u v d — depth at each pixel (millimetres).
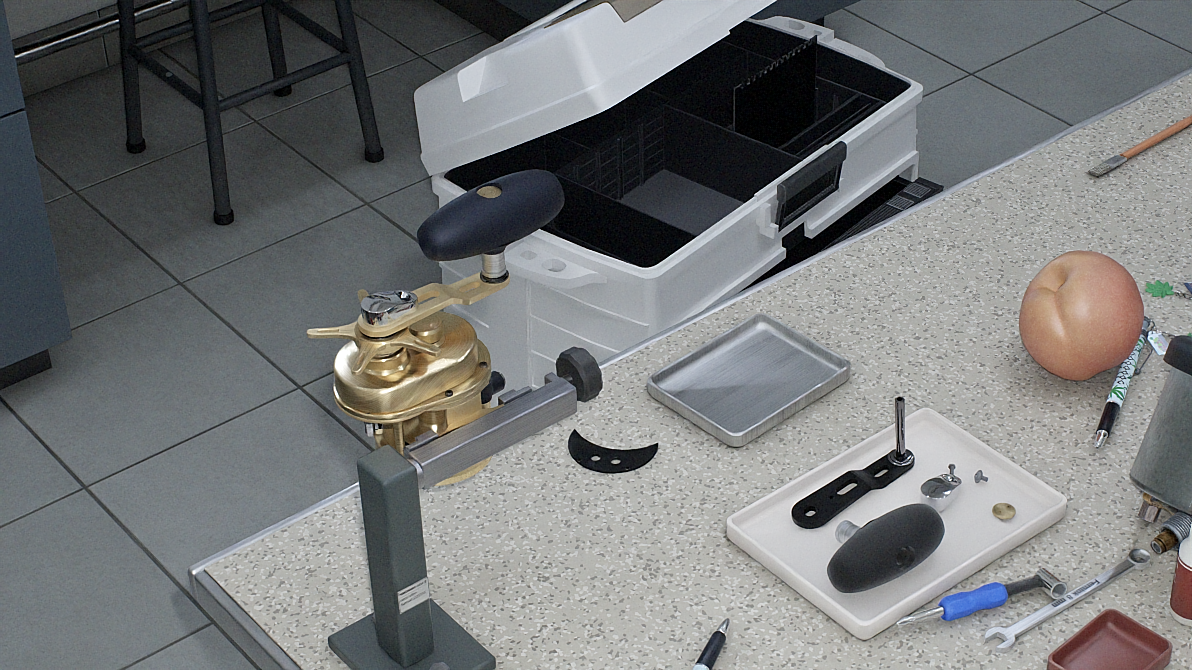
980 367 1443
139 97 3192
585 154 2611
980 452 1361
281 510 2577
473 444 1181
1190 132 1672
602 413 1415
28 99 3372
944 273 1531
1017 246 1555
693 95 2741
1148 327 1473
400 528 1164
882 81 2712
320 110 3321
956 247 1556
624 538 1318
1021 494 1335
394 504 1153
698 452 1381
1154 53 3388
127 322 2891
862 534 1260
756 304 1507
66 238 3057
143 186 3161
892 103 2637
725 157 2670
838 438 1388
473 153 2436
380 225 3061
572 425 1406
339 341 2844
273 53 3310
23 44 3330
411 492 1157
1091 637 1234
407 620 1202
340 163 3196
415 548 1179
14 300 2645
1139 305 1394
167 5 3300
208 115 2988
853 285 1522
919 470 1356
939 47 3423
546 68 2318
